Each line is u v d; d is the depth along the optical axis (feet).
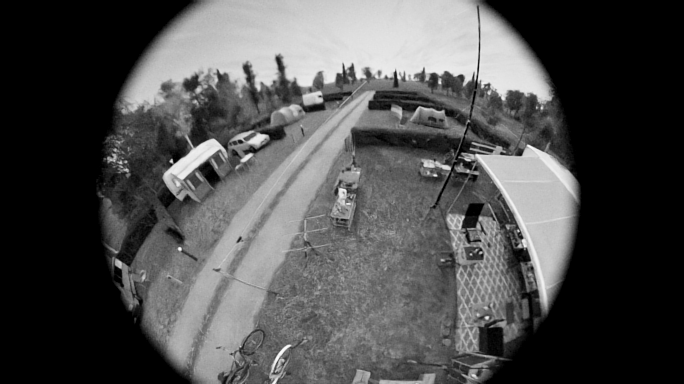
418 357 4.248
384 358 4.789
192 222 15.937
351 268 9.980
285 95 128.651
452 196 13.355
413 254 9.914
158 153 26.438
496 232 8.755
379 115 40.946
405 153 21.279
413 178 16.568
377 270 9.574
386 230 11.980
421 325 5.896
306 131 36.300
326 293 8.778
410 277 8.646
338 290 8.862
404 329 6.024
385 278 9.007
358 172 14.966
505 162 5.615
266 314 7.578
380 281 8.913
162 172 18.148
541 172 3.383
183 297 7.188
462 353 3.200
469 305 5.605
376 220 12.963
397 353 4.856
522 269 3.977
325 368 4.639
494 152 13.823
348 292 8.610
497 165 5.764
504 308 3.869
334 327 6.862
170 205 21.970
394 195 14.932
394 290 8.219
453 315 5.609
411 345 5.039
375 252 10.690
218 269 4.409
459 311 5.631
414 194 14.581
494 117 25.978
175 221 16.687
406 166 18.609
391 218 12.856
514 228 6.119
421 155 20.379
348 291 8.726
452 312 5.798
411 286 8.140
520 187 3.986
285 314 7.650
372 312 7.356
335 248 11.472
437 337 4.887
